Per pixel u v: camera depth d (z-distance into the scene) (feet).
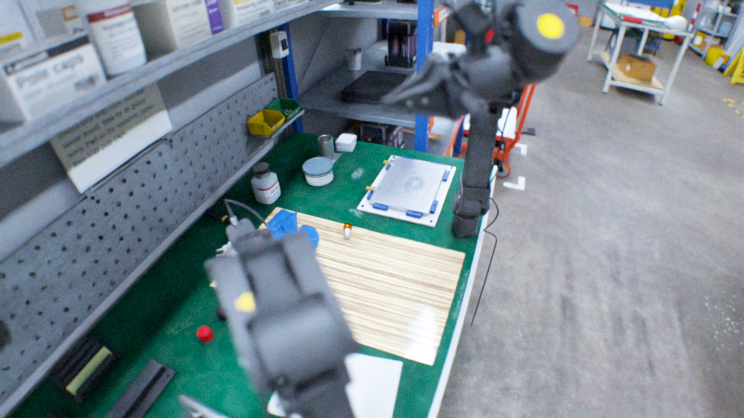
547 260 6.076
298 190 3.424
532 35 1.023
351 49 5.172
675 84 13.606
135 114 2.293
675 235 6.333
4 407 1.799
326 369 0.864
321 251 2.798
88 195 2.084
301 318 0.857
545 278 5.768
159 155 2.784
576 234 6.536
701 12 17.895
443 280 2.534
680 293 5.242
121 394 1.861
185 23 1.680
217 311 2.291
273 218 3.104
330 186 3.454
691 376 4.123
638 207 7.072
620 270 5.761
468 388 4.416
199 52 1.712
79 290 2.134
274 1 2.364
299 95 4.660
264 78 3.654
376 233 2.933
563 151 8.936
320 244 2.857
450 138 5.948
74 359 1.957
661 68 15.461
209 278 2.603
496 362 4.677
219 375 1.997
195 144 3.155
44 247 1.860
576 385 4.278
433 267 2.632
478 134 2.223
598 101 11.664
